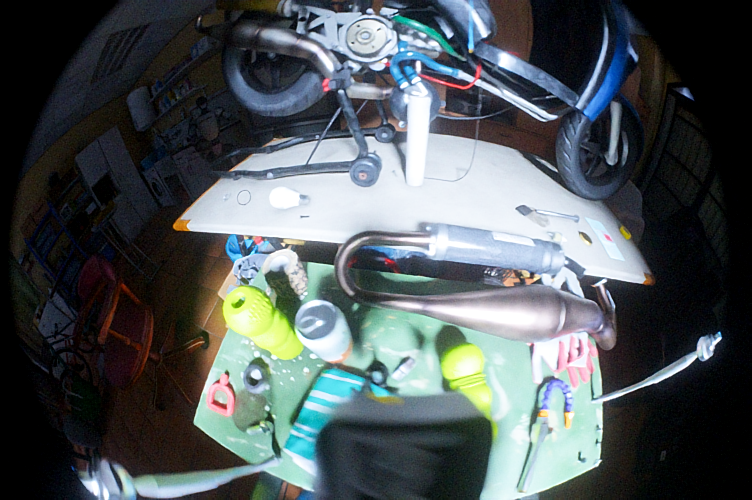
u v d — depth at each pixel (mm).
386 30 291
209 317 1108
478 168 599
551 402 204
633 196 527
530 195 493
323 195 516
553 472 111
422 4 244
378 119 1384
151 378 746
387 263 566
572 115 314
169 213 2286
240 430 217
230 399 243
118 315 520
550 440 158
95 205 1167
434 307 284
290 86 464
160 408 600
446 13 186
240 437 209
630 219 511
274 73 439
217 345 981
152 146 2048
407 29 291
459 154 681
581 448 116
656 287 449
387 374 278
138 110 1118
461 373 232
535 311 231
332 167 516
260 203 526
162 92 1199
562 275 311
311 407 228
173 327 955
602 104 160
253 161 804
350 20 269
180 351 809
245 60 389
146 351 504
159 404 608
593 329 225
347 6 266
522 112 1002
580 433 138
